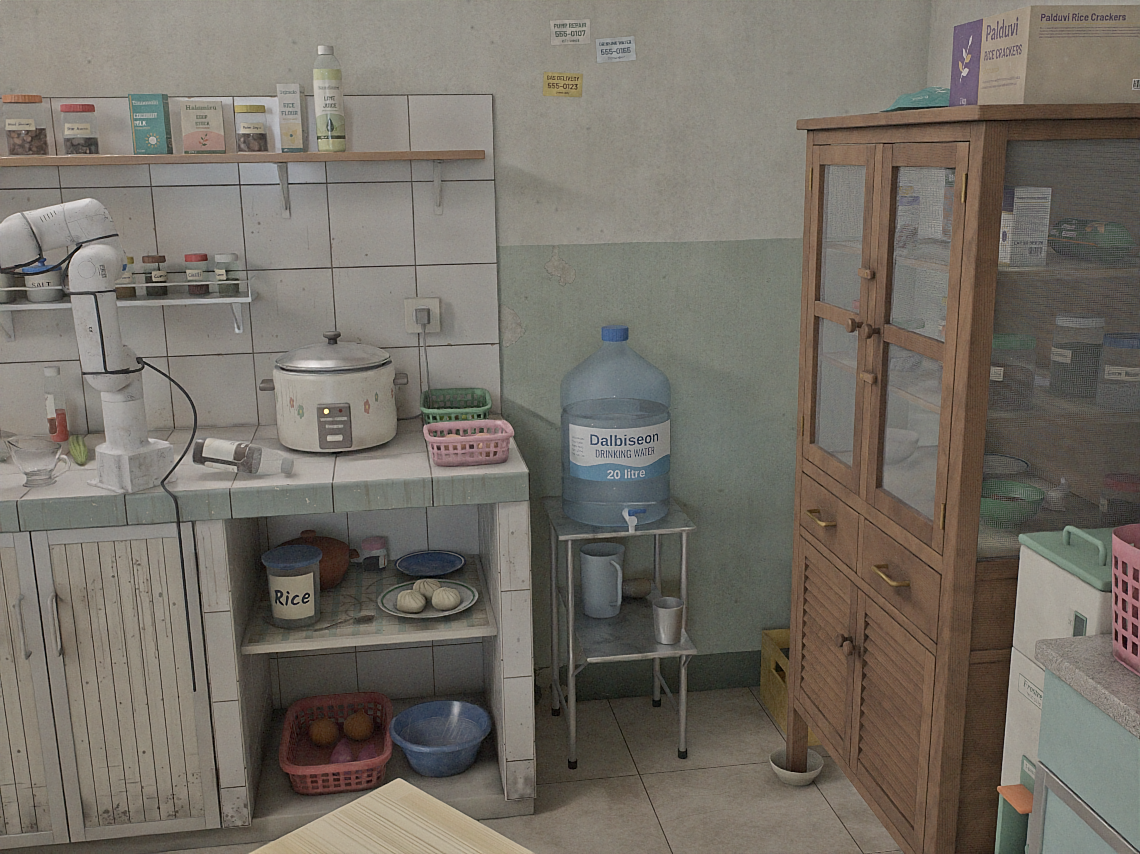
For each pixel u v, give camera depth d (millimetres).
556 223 2843
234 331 2775
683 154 2853
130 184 2663
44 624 2307
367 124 2713
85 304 2138
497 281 2847
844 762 2391
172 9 2599
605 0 2740
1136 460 1894
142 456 2285
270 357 2802
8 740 2354
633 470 2670
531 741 2537
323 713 2978
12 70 2577
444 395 2853
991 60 1914
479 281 2839
